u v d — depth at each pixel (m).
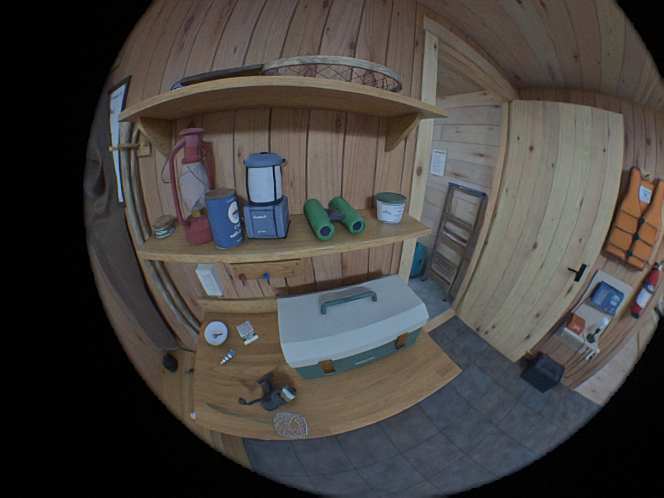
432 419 0.446
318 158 0.464
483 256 1.218
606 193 0.391
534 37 0.355
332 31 0.350
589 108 0.406
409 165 0.621
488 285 1.149
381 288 0.486
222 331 0.296
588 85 0.373
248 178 0.286
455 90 1.422
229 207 0.246
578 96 0.509
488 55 0.676
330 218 0.387
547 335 0.658
